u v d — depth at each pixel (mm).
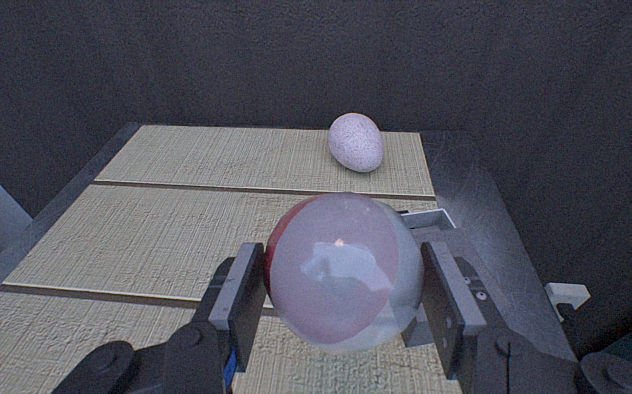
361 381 218
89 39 406
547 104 403
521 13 338
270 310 257
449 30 357
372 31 366
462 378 80
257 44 389
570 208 518
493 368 66
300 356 231
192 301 265
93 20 390
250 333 99
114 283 279
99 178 384
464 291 87
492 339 72
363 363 226
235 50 397
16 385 223
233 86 431
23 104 487
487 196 343
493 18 344
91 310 262
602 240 561
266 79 419
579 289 649
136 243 311
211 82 430
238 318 88
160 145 431
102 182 379
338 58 391
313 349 234
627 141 427
